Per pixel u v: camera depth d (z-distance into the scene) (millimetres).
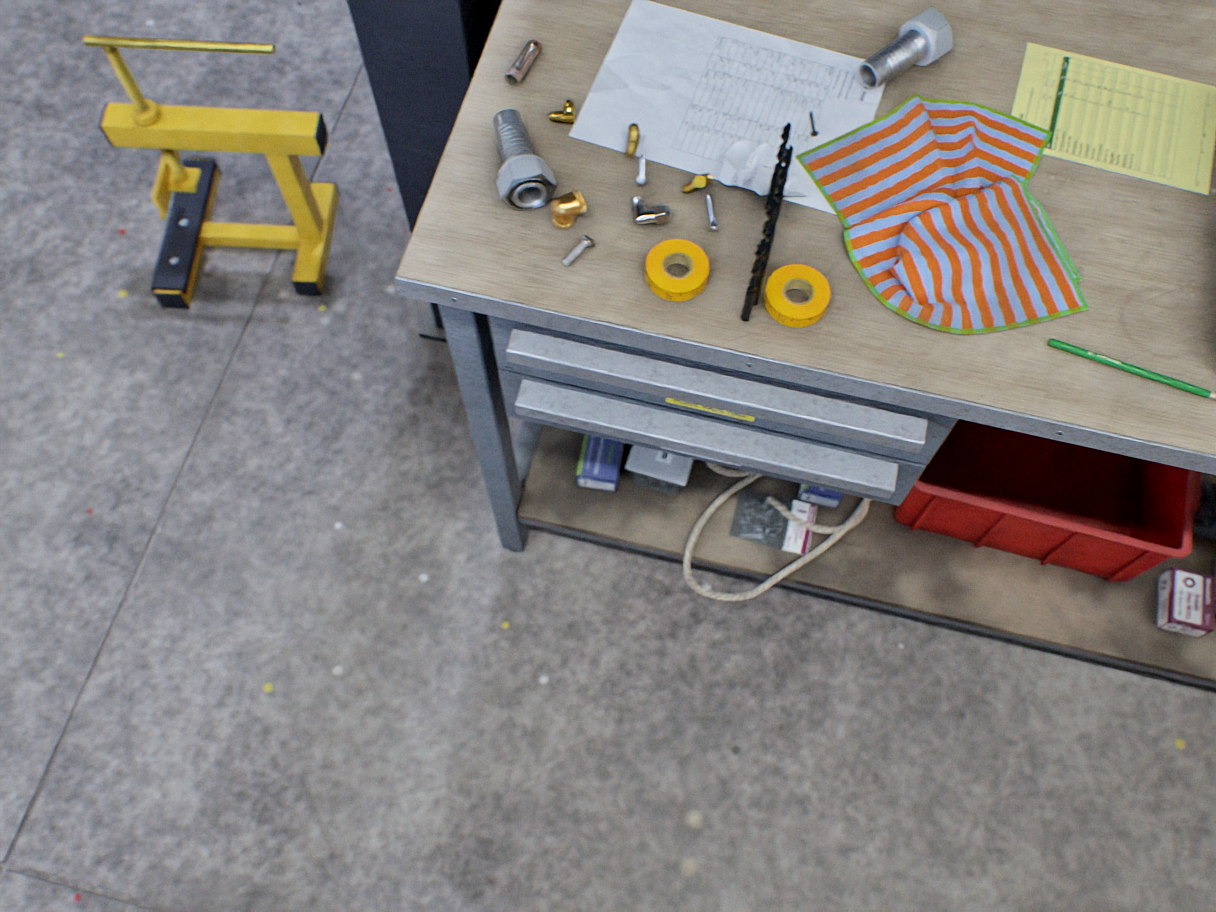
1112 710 1812
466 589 1885
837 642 1854
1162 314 1072
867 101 1177
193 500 1947
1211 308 1076
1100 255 1100
